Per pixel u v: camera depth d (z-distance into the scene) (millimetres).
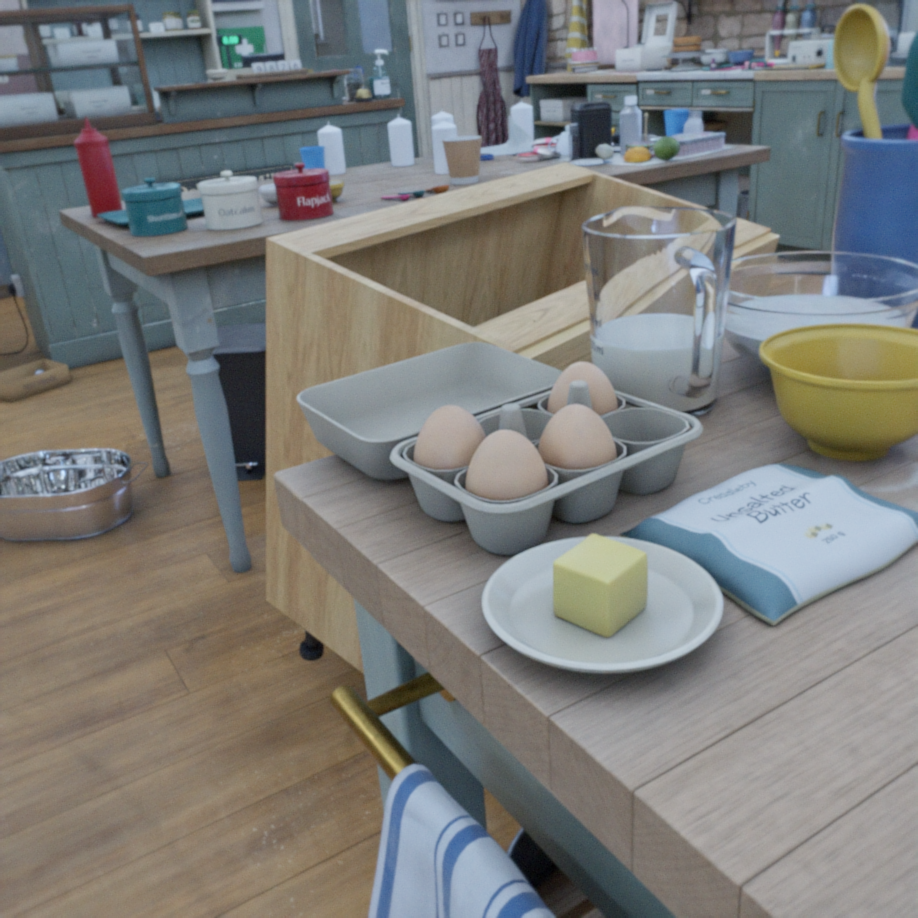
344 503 536
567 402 517
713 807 309
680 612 401
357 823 1489
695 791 316
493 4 6802
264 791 1569
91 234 2206
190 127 3818
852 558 423
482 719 410
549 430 483
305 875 1402
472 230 1733
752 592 408
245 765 1630
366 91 4183
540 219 1901
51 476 2673
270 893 1377
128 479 2522
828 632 391
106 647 1995
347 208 2177
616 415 538
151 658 1946
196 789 1585
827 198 4362
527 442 457
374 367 1310
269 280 1392
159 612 2107
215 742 1691
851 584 422
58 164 3628
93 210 2331
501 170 2597
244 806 1541
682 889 308
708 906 298
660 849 313
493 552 468
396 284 1626
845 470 527
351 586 513
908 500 490
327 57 6279
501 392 653
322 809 1522
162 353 4001
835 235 744
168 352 4009
